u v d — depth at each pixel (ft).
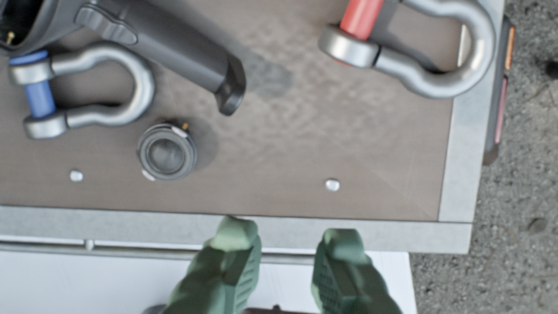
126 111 1.496
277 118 1.549
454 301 4.111
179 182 1.621
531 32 3.443
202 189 1.627
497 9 1.430
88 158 1.604
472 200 1.612
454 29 1.454
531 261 3.984
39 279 2.349
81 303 2.383
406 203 1.624
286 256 1.810
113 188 1.634
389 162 1.583
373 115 1.539
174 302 0.647
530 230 3.885
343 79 1.508
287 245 1.677
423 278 4.051
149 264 2.307
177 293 0.659
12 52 1.194
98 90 1.536
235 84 1.348
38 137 1.464
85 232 1.682
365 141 1.564
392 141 1.562
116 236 1.683
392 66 1.404
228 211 1.648
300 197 1.627
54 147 1.596
